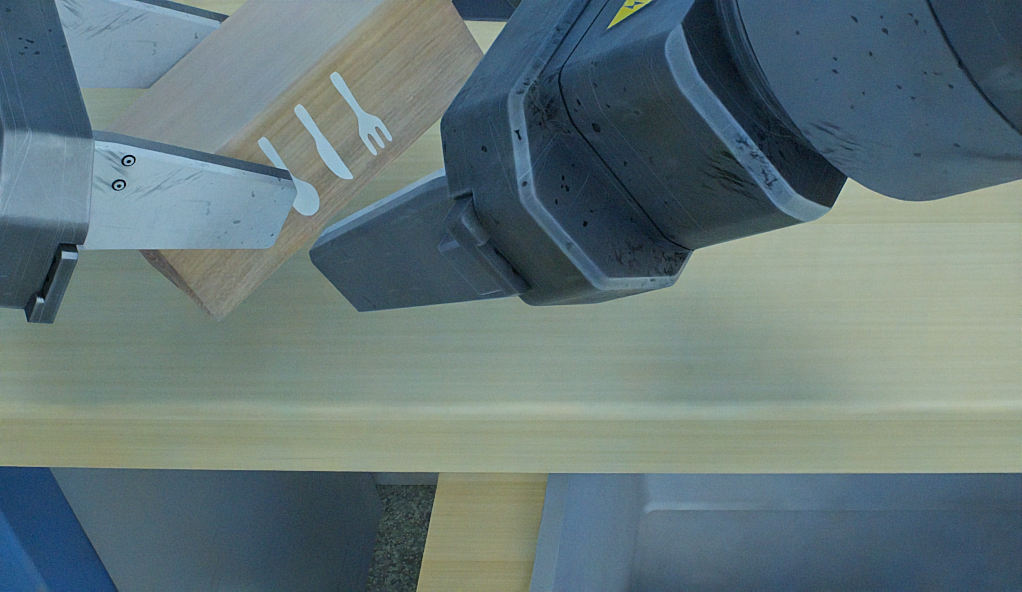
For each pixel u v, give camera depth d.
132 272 0.649
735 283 0.605
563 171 0.453
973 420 0.568
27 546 0.767
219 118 0.574
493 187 0.453
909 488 1.348
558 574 1.168
